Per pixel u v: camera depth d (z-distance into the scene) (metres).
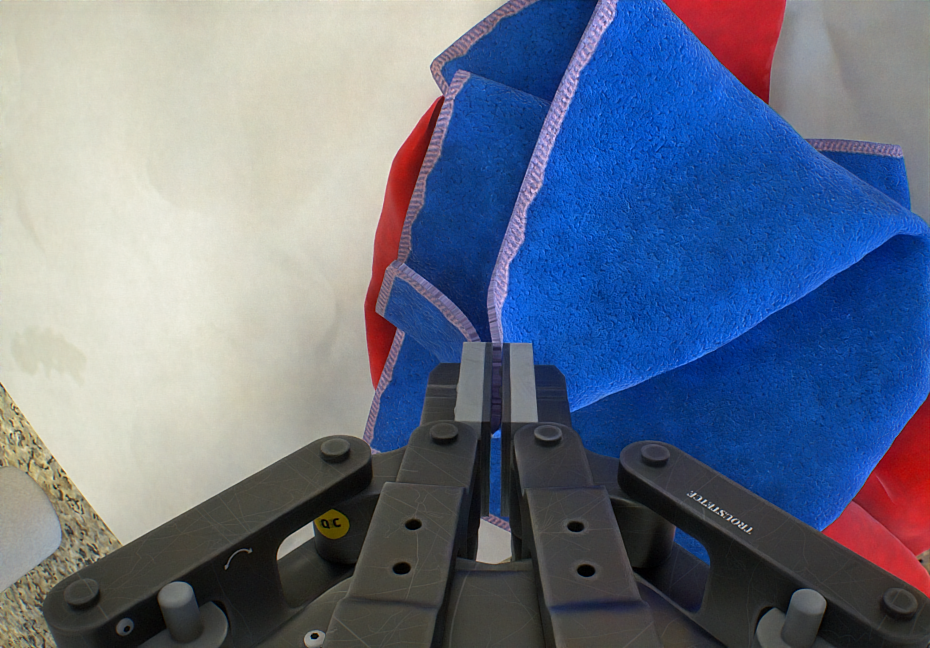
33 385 0.322
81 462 0.329
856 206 0.183
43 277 0.297
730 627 0.115
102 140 0.266
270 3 0.232
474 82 0.178
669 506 0.120
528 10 0.177
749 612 0.111
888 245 0.197
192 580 0.098
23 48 0.263
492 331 0.175
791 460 0.197
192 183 0.261
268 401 0.284
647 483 0.123
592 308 0.184
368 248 0.252
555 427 0.134
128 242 0.278
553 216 0.182
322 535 0.126
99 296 0.291
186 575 0.096
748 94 0.186
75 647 0.085
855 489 0.198
